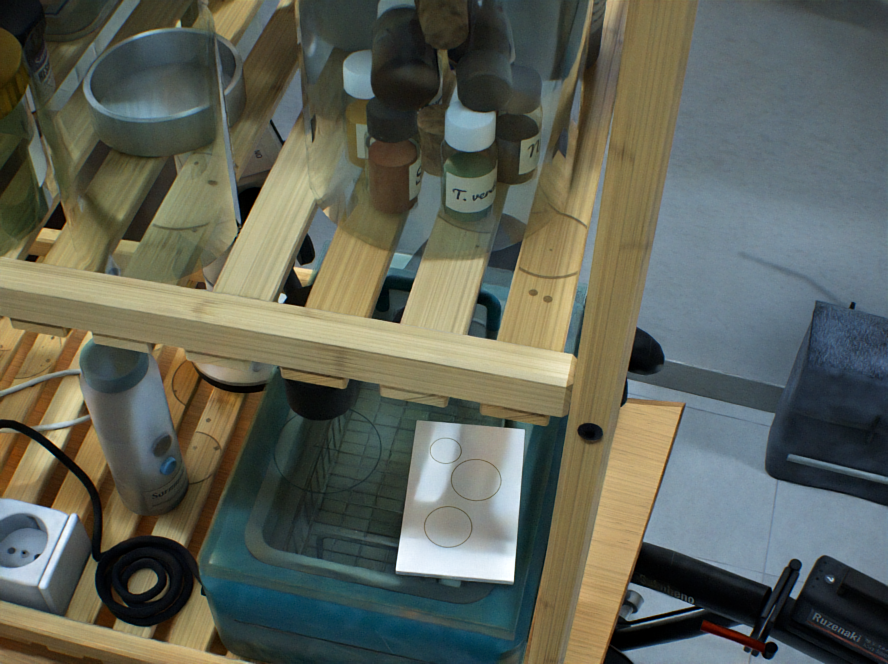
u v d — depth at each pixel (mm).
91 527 850
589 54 534
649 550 1417
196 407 920
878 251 1885
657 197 328
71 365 844
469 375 409
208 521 856
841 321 1941
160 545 744
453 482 654
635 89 299
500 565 622
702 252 2005
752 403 2256
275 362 427
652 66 292
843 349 1904
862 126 1709
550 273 462
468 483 654
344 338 411
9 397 825
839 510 2124
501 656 625
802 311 2041
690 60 1713
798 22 1606
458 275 460
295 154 503
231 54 517
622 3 582
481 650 621
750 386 2221
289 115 2024
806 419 2013
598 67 546
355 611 628
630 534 855
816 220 1877
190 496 777
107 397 672
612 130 314
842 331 1928
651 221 335
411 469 659
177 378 838
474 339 412
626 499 874
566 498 450
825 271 1954
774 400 2231
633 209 331
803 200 1853
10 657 783
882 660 1251
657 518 2110
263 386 827
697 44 1688
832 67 1646
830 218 1864
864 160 1756
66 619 695
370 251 467
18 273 429
